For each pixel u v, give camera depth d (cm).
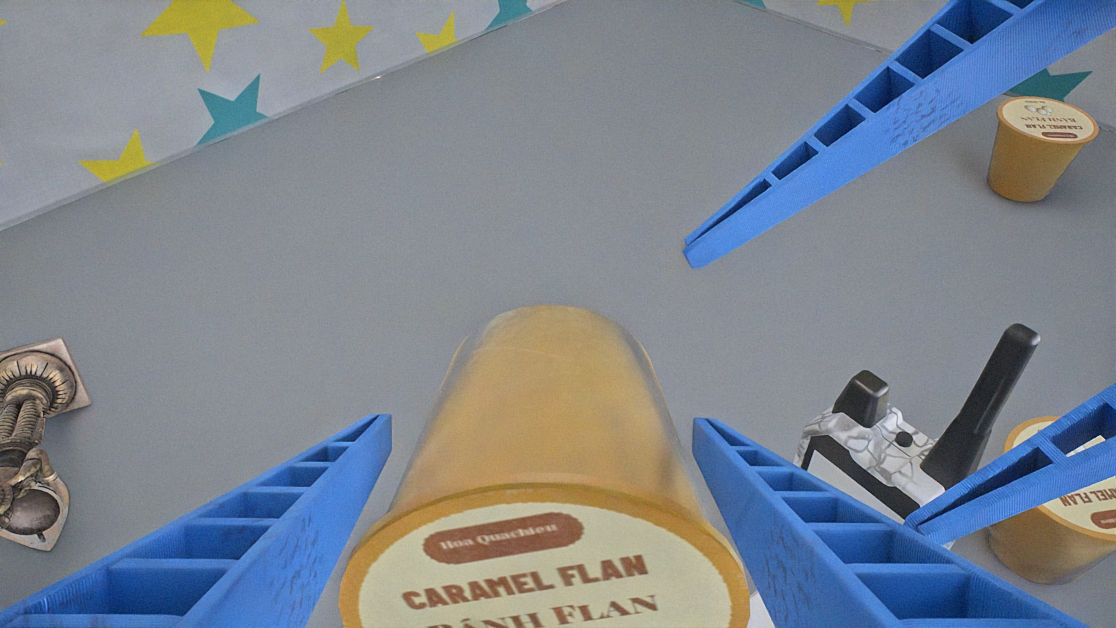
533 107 75.0
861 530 9.0
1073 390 49.8
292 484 11.2
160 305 55.1
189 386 49.7
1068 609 39.4
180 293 56.0
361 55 76.6
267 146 69.9
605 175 66.8
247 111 71.0
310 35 71.8
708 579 13.2
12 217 61.3
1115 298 56.0
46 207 62.7
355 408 48.5
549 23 88.4
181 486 44.4
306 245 59.9
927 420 48.0
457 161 68.3
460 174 66.8
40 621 6.5
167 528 8.6
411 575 13.2
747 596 13.5
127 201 63.9
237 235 60.7
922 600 7.8
